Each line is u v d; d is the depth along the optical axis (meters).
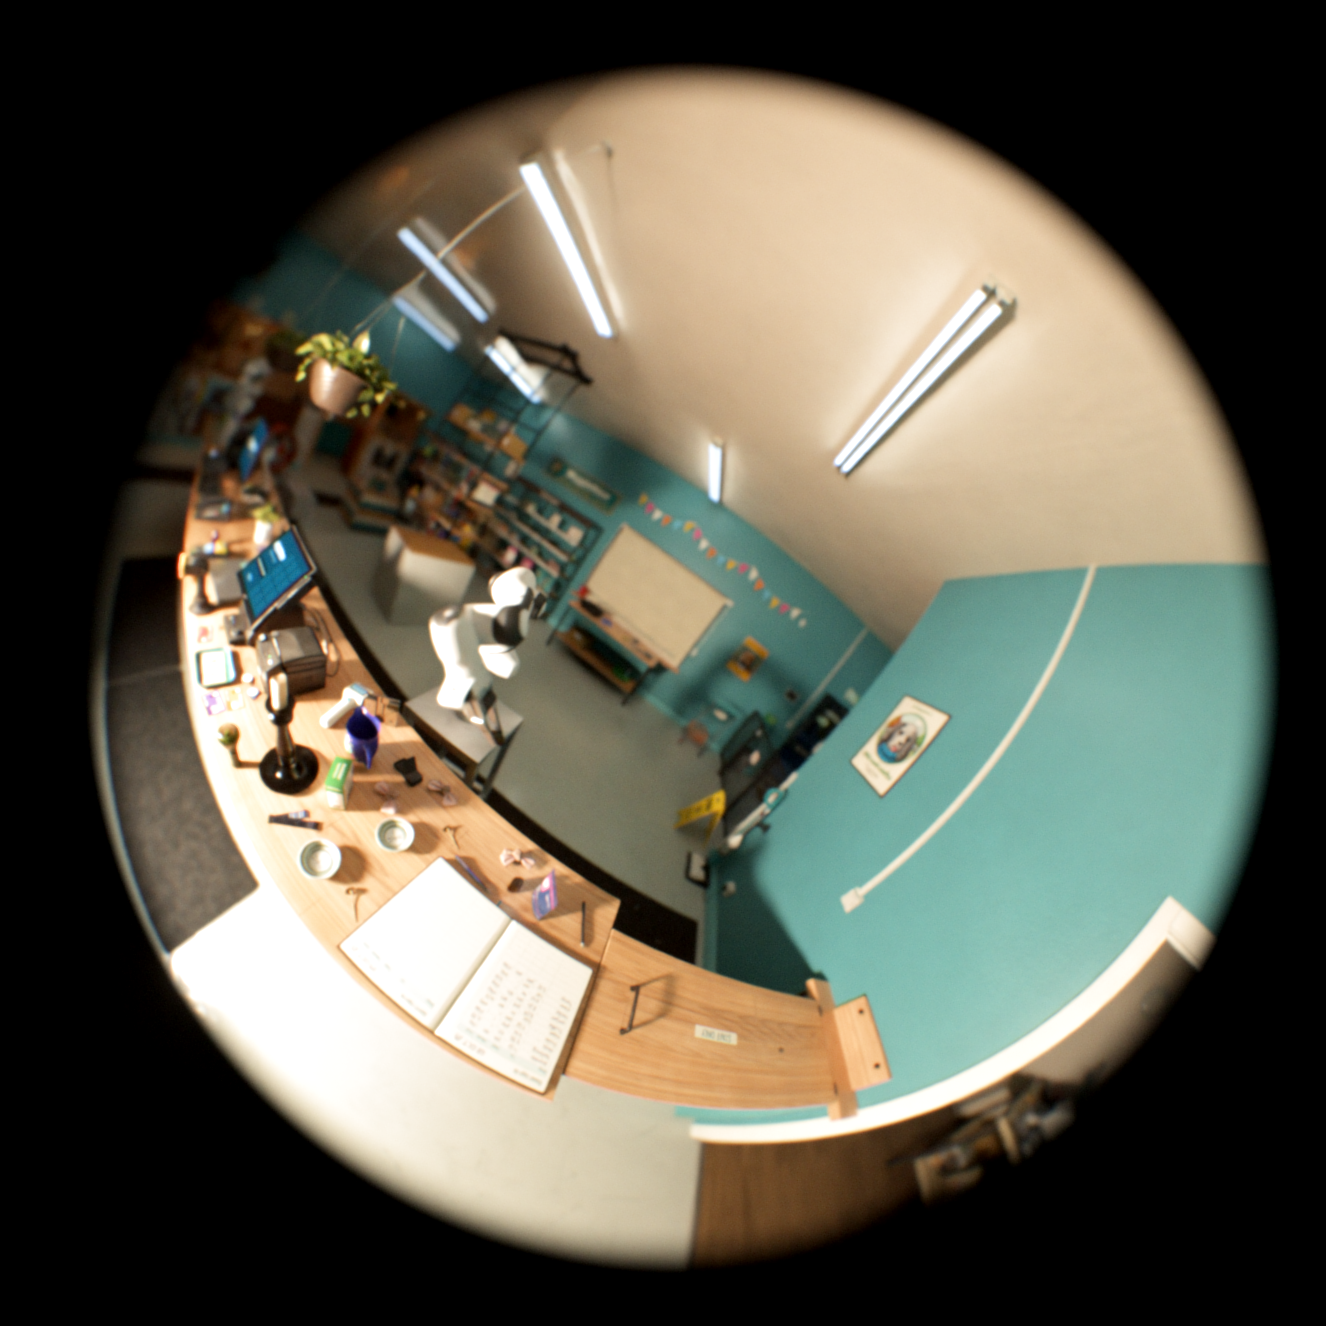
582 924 0.593
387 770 0.549
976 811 0.783
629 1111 0.434
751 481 2.834
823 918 1.072
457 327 1.974
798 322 0.828
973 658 1.220
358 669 0.669
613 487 4.179
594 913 0.650
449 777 0.694
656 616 4.570
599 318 1.340
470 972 0.330
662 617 4.565
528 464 4.208
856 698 4.373
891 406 0.936
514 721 1.275
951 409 0.727
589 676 4.097
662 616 4.562
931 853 0.854
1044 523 0.729
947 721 1.188
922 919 0.686
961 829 0.799
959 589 1.590
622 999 0.462
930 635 1.686
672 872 2.025
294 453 1.493
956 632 1.446
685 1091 0.283
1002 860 0.567
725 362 1.379
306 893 0.201
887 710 1.711
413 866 0.431
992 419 0.603
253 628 0.304
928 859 0.848
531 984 0.383
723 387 1.646
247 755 0.229
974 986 0.351
